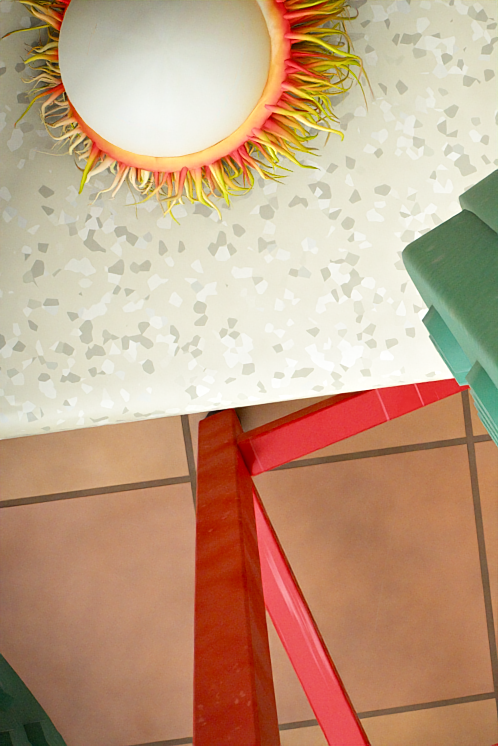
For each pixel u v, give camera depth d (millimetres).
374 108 276
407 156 278
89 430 1184
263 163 266
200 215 275
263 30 242
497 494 1243
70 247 272
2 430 279
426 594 1251
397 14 273
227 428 1115
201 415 1195
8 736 68
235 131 250
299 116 253
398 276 282
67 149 269
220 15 233
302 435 1074
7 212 270
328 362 284
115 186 272
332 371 285
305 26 253
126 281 275
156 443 1194
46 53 260
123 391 279
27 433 282
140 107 233
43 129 268
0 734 68
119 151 251
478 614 1261
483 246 63
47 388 277
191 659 1232
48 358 276
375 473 1225
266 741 620
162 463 1198
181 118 235
